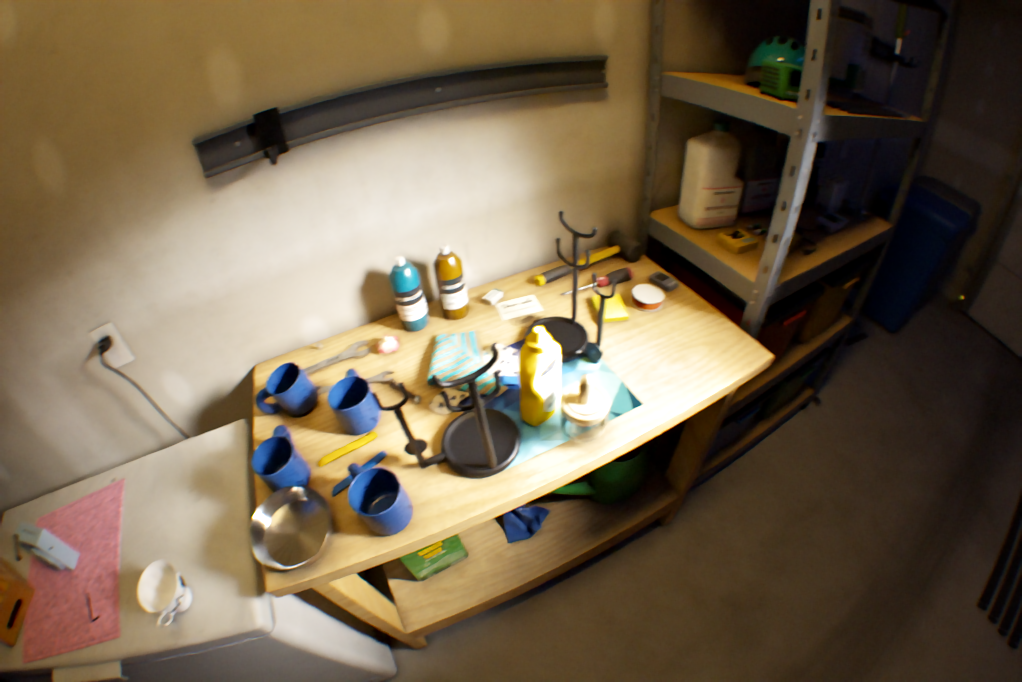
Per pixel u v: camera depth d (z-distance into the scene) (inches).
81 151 18.34
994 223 67.55
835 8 17.73
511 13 28.05
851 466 58.69
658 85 35.08
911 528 47.35
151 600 18.59
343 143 28.98
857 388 71.43
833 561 47.30
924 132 33.93
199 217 26.37
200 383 33.94
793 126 24.61
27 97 13.51
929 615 35.95
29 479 26.67
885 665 33.28
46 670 13.10
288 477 24.19
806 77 21.79
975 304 81.08
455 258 35.58
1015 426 54.84
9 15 9.20
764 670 38.23
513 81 31.66
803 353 50.80
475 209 37.84
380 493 25.18
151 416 32.70
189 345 31.43
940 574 39.89
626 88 36.59
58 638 15.01
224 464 29.54
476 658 44.16
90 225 21.45
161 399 32.45
